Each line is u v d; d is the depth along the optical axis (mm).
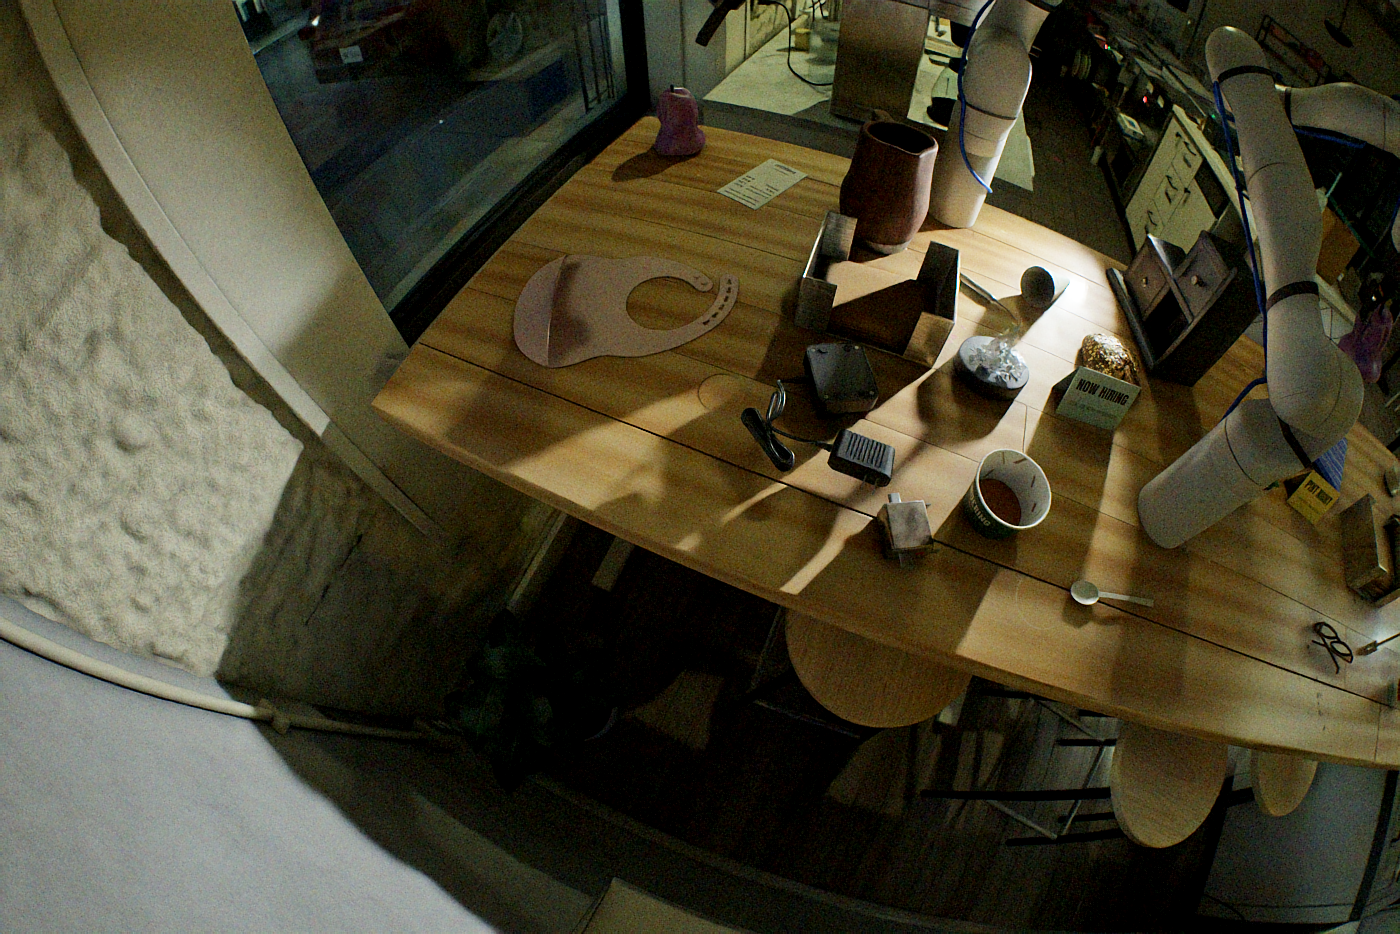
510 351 663
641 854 928
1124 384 527
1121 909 851
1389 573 331
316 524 689
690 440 587
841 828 1170
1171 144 1838
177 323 397
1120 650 431
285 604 655
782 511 541
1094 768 943
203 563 497
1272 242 288
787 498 548
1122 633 440
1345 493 473
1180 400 593
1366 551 361
